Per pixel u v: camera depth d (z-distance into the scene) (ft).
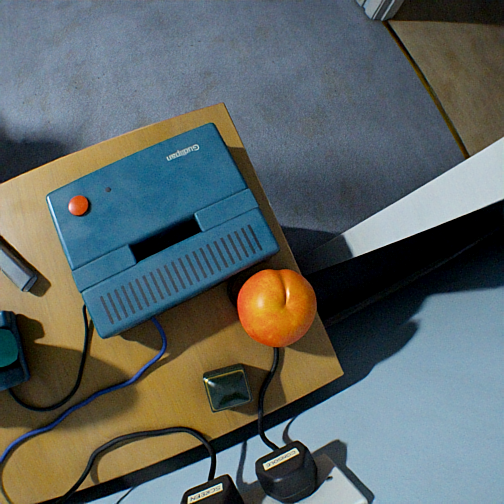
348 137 3.605
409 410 0.938
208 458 1.191
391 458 0.747
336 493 0.668
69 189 1.047
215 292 1.235
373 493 0.647
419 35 4.222
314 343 1.259
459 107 4.049
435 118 3.914
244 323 1.072
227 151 1.171
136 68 3.349
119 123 3.195
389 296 2.875
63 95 3.151
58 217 1.024
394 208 1.123
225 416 1.151
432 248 3.519
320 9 3.974
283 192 3.340
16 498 0.940
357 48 3.925
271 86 3.572
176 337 1.179
